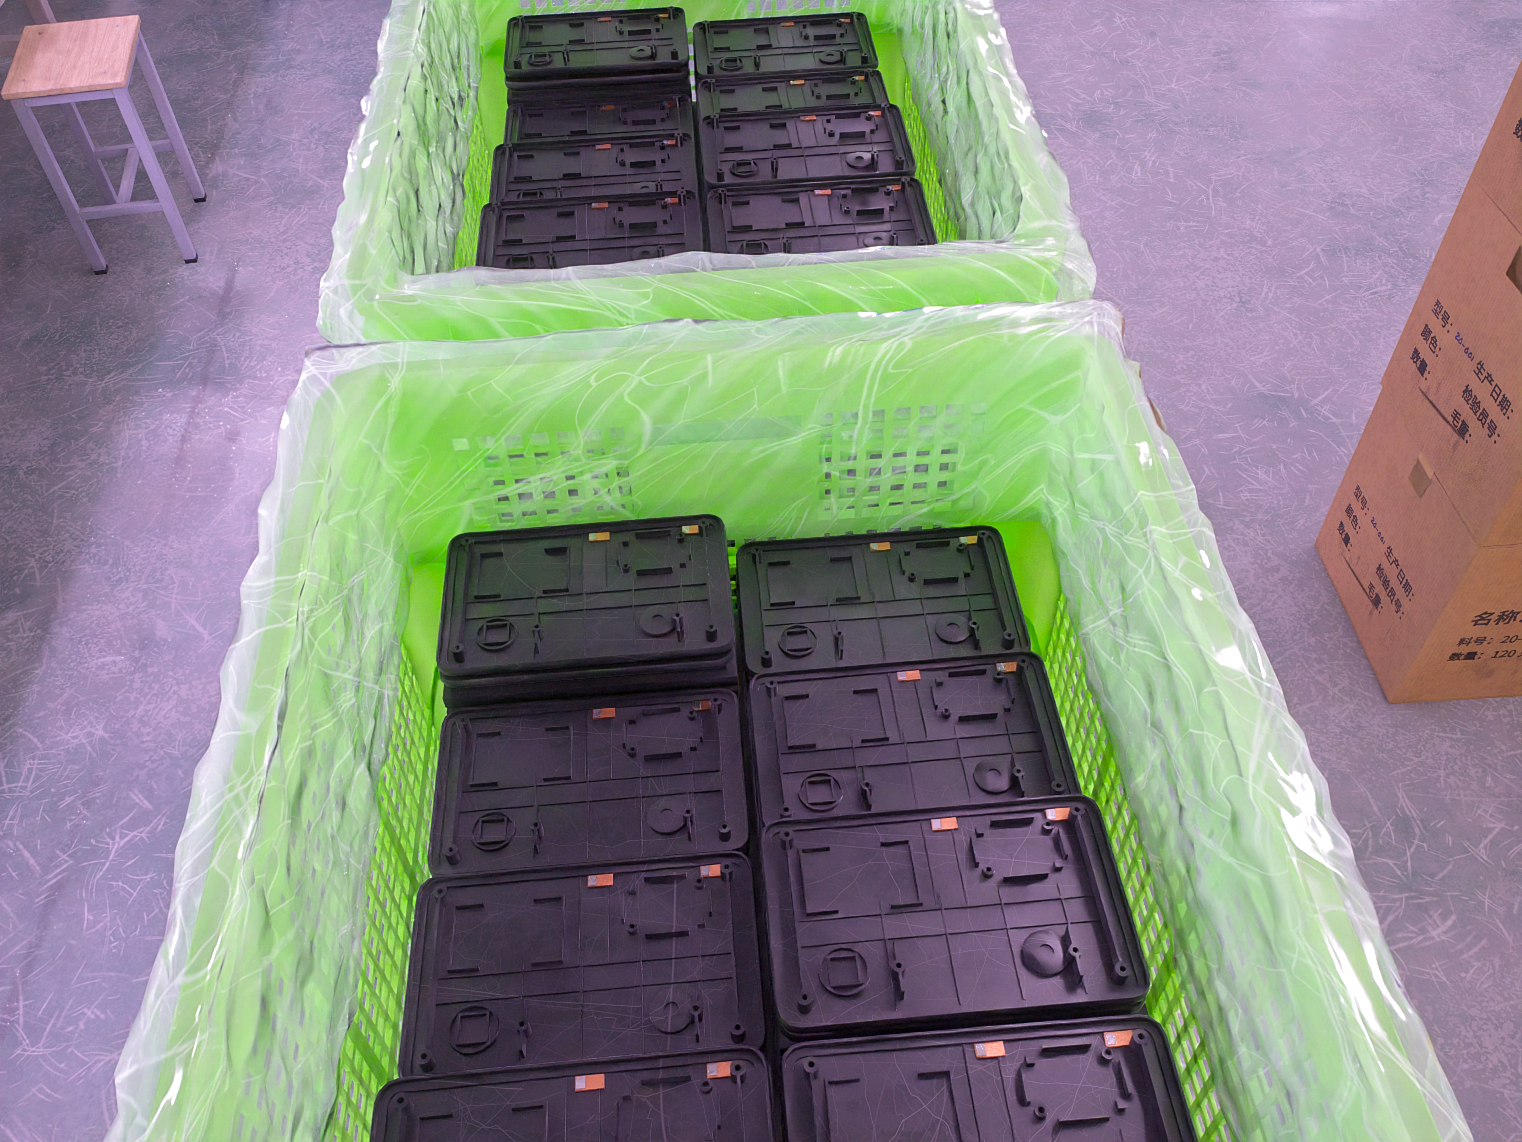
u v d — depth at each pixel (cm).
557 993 69.6
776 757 79.2
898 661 83.1
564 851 76.9
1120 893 69.0
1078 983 65.9
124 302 296.1
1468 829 199.3
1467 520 189.0
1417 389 199.5
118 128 346.9
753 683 82.7
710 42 139.8
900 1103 62.4
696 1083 63.2
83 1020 184.6
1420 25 366.8
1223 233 303.8
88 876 199.6
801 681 83.0
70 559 243.6
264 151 337.9
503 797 79.5
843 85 133.1
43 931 193.7
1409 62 353.5
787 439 89.9
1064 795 72.7
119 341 286.7
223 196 324.2
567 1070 63.6
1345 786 204.7
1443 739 210.1
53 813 207.2
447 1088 63.3
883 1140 61.3
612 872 74.1
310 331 287.6
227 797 61.6
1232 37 365.6
